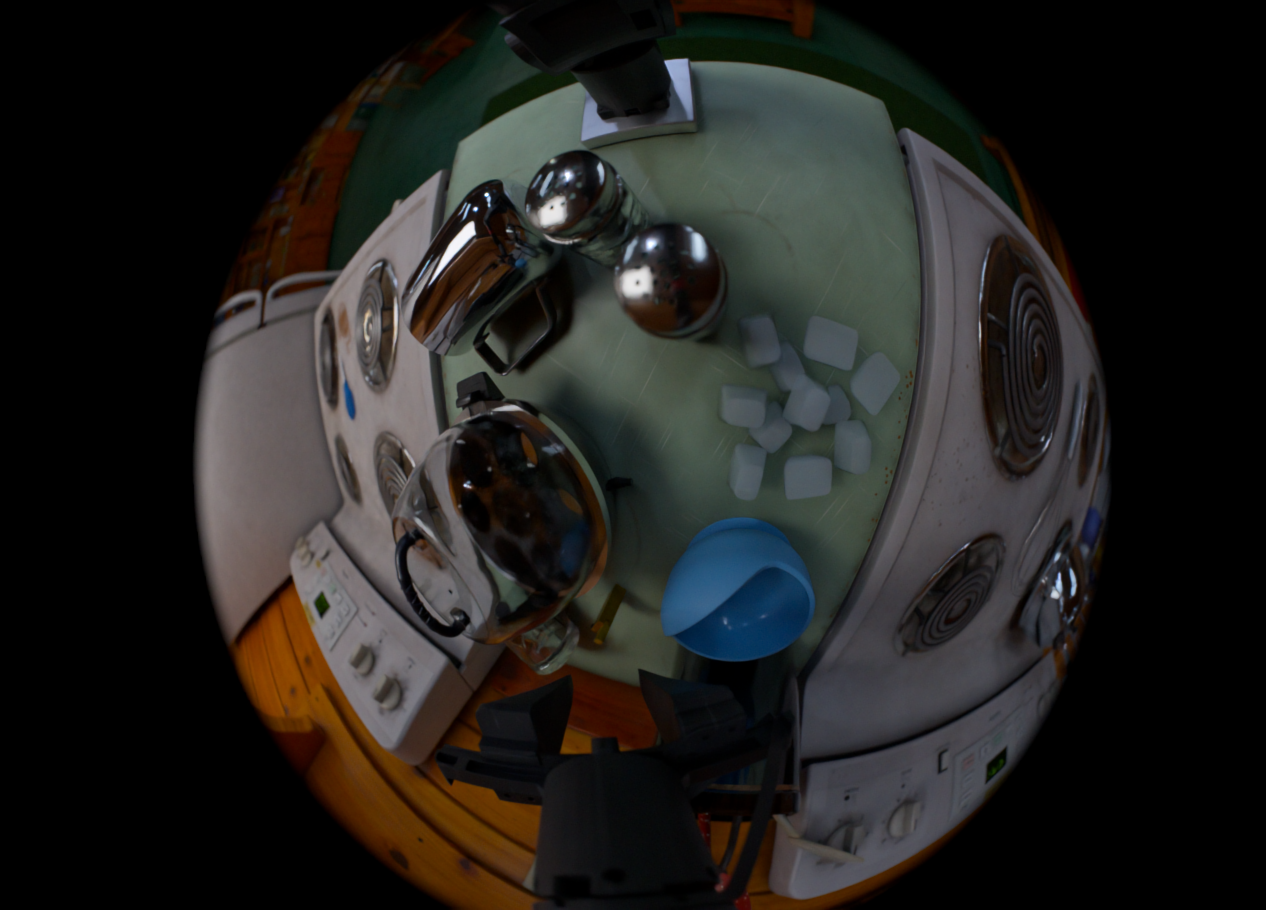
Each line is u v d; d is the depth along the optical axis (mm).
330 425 424
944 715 145
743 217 146
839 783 135
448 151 807
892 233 114
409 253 202
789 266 151
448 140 764
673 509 238
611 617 252
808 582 167
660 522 246
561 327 206
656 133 127
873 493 188
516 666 375
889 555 188
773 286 160
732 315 174
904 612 208
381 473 340
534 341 208
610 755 70
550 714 108
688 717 94
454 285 128
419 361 249
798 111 91
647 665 338
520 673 365
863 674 247
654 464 228
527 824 154
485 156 152
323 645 185
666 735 111
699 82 97
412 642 270
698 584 170
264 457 216
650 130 123
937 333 121
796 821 120
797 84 74
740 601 242
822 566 222
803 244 142
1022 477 112
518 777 69
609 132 124
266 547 200
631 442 226
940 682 189
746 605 241
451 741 233
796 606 206
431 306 135
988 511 144
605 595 300
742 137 118
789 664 228
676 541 249
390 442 336
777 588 225
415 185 923
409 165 845
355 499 486
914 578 193
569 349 211
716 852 134
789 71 67
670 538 250
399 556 105
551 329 196
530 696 106
